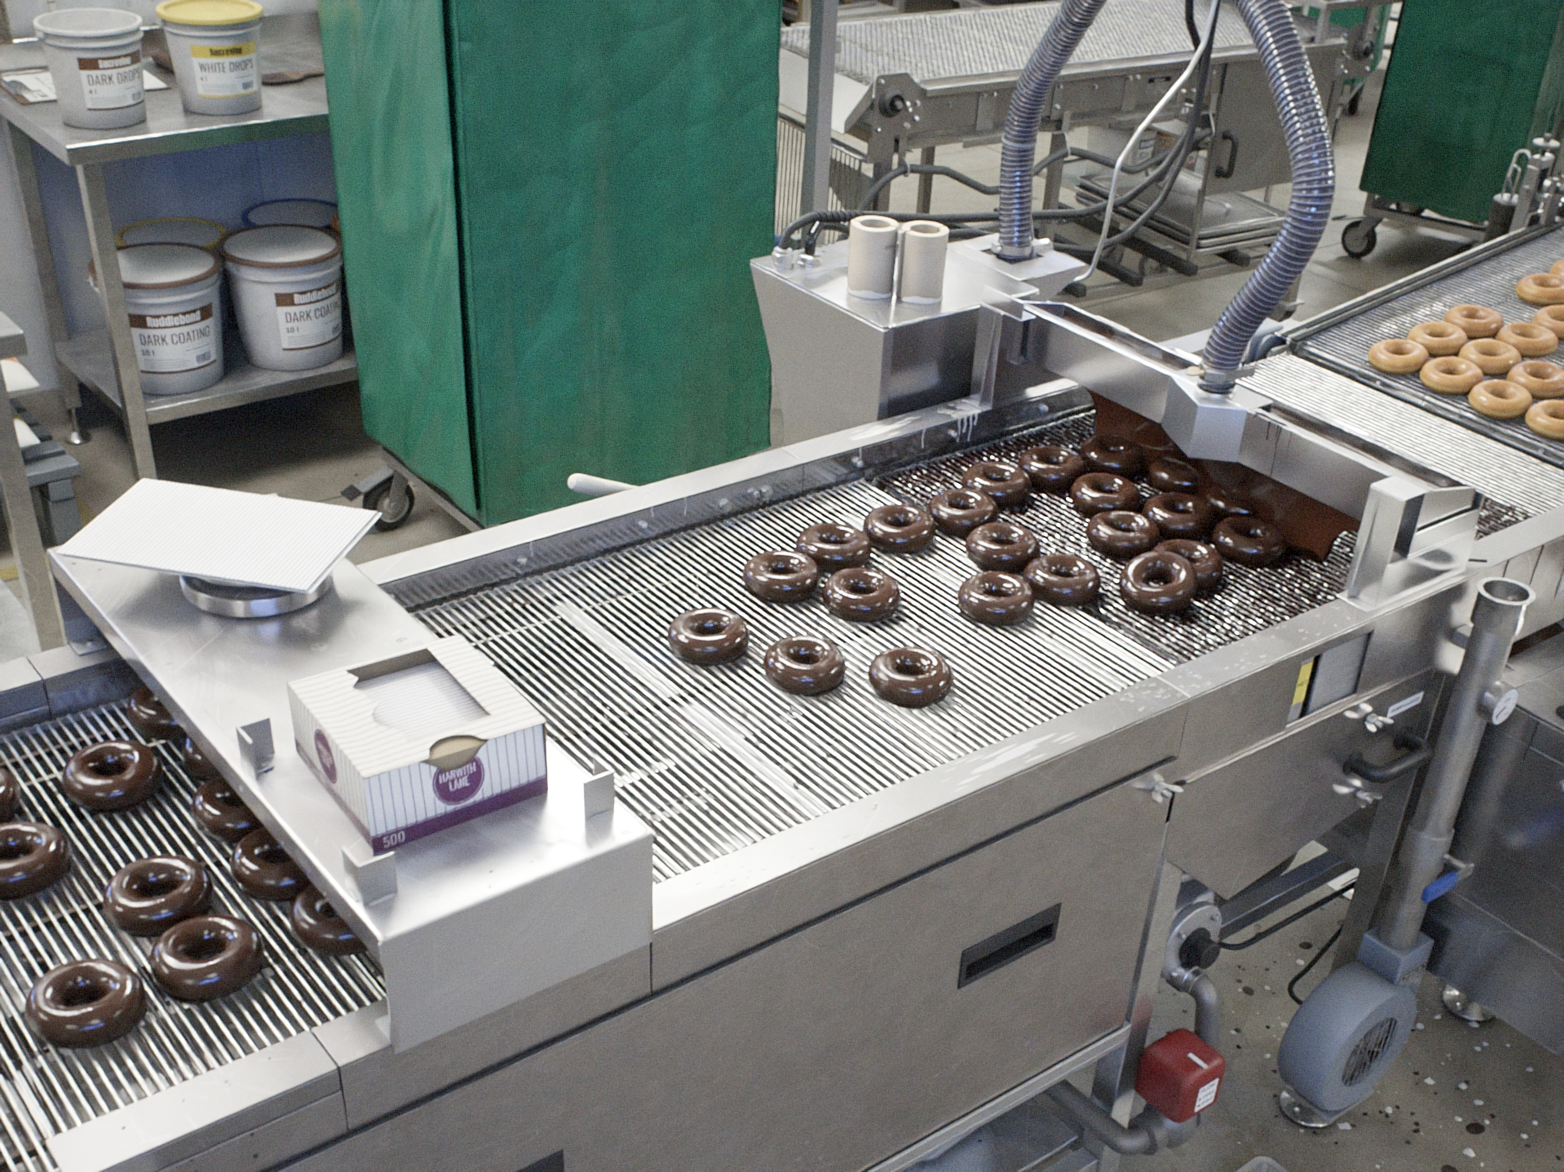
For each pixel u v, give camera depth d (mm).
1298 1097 2523
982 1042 1947
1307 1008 2414
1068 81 4404
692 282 3657
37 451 3873
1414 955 2409
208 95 3723
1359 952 2451
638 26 3310
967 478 2324
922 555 2200
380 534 4067
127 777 1685
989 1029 1943
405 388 3710
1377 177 5818
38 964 1763
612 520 2143
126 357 3844
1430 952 2468
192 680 1599
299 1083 1351
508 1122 1515
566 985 1484
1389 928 2401
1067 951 1965
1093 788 1843
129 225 4213
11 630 3173
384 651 1657
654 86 3389
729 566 2149
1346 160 7022
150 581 1740
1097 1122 2232
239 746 1485
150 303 3861
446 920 1354
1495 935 2369
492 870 1399
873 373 2416
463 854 1414
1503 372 2696
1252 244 5078
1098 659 2172
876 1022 1795
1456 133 5629
